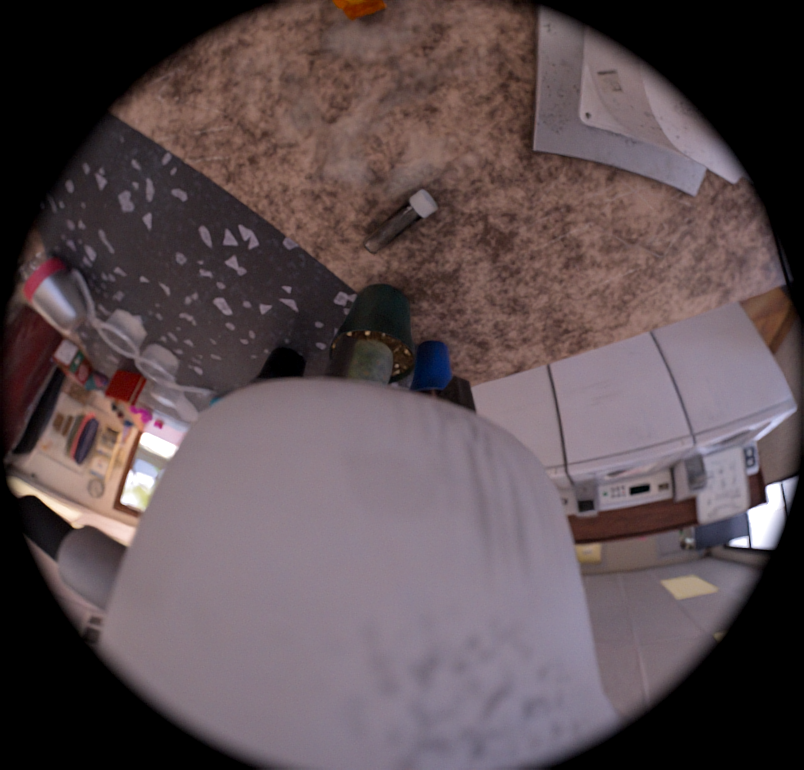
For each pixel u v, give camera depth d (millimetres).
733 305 648
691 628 691
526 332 351
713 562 1696
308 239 258
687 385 792
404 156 175
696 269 181
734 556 1309
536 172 167
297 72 103
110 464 2099
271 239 255
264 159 172
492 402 1585
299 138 158
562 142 130
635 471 1036
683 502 935
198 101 103
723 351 672
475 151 163
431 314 348
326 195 211
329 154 174
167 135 122
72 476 1668
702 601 947
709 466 819
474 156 167
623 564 3175
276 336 419
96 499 1886
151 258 259
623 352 1094
